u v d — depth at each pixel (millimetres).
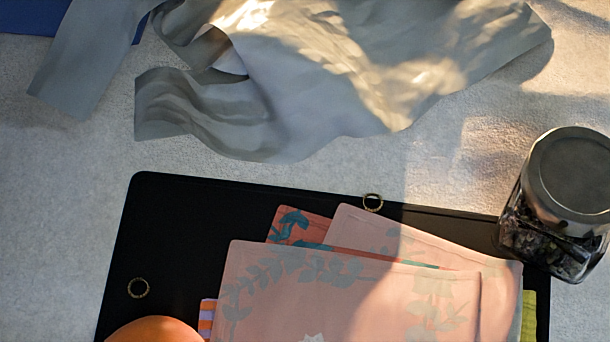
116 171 562
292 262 543
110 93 581
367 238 559
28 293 528
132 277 537
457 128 599
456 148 593
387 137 590
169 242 547
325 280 537
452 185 583
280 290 533
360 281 538
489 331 532
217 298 539
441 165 588
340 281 537
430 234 566
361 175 579
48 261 537
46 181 554
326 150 582
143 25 578
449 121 600
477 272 548
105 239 545
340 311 526
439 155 590
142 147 569
